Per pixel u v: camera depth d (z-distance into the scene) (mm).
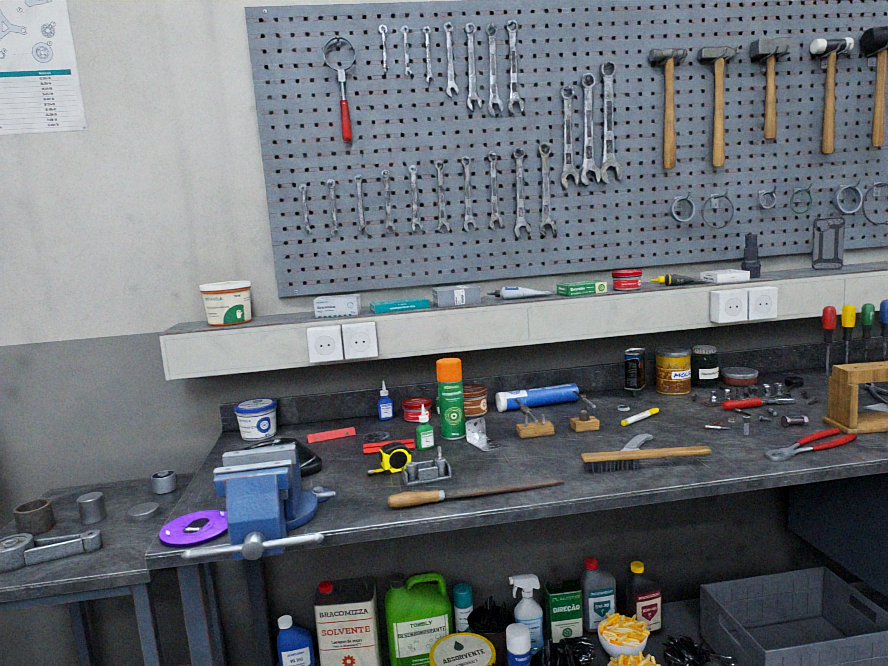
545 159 1769
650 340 1941
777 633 1859
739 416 1616
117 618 1860
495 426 1674
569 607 1861
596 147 1798
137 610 1299
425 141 1732
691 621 1950
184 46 1630
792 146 1877
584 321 1712
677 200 1827
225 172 1694
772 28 1809
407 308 1668
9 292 1671
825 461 1310
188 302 1737
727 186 1870
